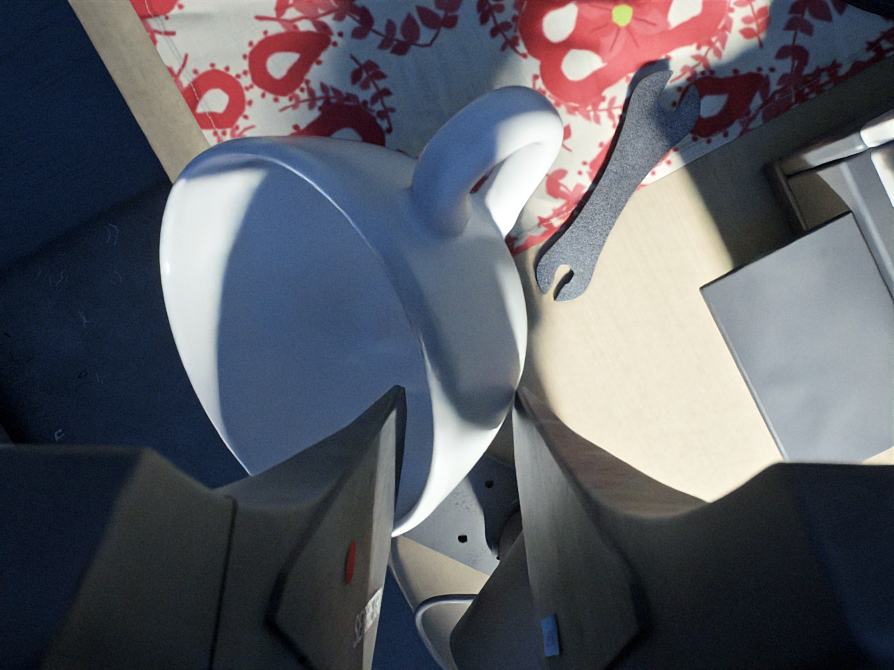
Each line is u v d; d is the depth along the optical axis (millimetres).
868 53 353
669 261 367
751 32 353
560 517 90
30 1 642
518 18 353
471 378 118
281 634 59
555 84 357
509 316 133
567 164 361
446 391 112
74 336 1284
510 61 356
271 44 356
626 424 377
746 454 378
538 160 121
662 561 51
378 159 126
